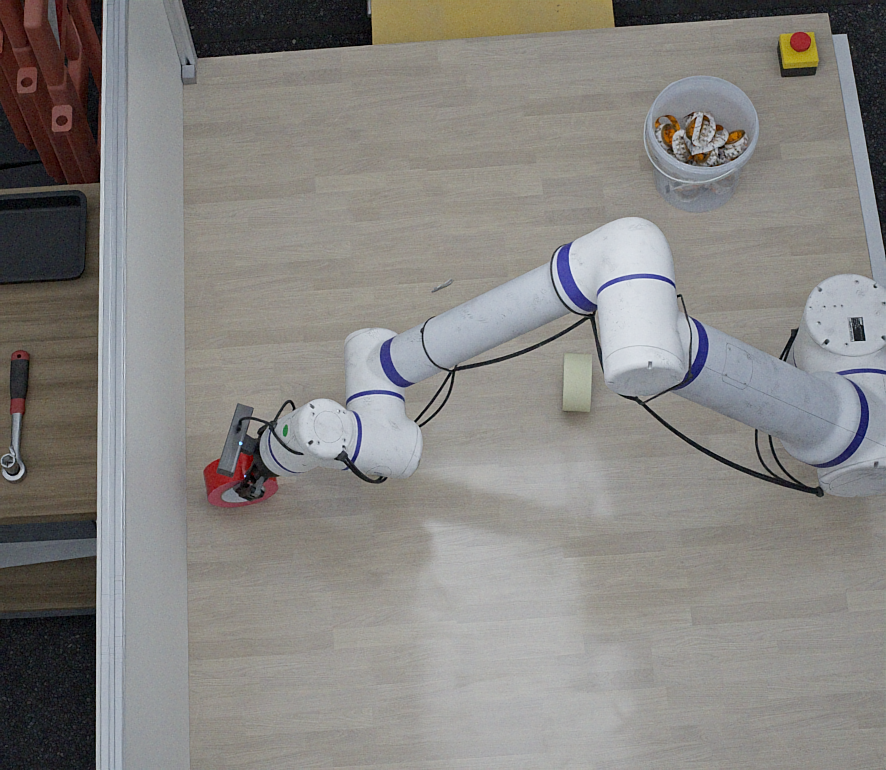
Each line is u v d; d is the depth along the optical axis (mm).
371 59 4006
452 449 3661
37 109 4196
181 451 3627
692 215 3834
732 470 3621
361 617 3540
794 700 3446
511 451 3655
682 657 3485
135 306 3223
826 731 3421
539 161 3896
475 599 3544
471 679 3486
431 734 3450
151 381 3335
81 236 3646
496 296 3194
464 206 3863
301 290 3805
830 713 3433
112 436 2848
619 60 3981
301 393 3719
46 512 3474
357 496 3632
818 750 3408
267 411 3707
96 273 3659
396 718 3464
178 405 3631
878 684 3450
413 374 3333
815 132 3896
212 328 3781
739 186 3855
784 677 3463
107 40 3111
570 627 3516
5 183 4720
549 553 3573
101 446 2836
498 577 3559
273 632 3536
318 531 3608
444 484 3634
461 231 3841
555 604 3534
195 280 3823
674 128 3760
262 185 3901
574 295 3083
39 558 4095
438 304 3781
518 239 3829
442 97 3963
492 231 3838
